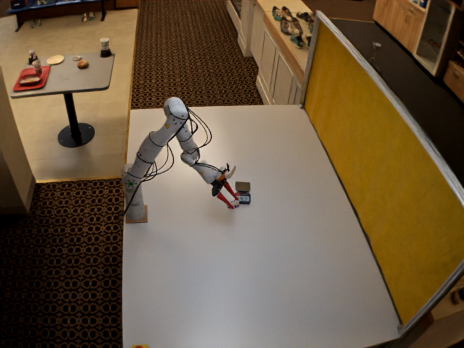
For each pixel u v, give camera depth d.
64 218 2.966
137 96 4.314
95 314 2.391
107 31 5.646
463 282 1.616
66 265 2.647
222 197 1.916
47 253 2.702
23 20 6.064
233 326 1.621
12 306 2.324
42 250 2.715
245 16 5.007
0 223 2.847
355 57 1.965
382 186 1.857
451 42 4.763
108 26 5.797
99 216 3.017
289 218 2.106
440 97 4.944
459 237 1.262
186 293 1.728
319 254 1.937
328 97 2.446
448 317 1.531
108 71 3.262
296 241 1.992
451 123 4.463
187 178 2.279
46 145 3.601
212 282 1.782
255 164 2.410
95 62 3.379
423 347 1.859
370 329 1.622
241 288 1.768
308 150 2.548
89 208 3.068
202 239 1.964
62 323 2.303
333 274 1.850
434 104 4.767
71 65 3.328
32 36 5.531
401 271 1.675
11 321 2.235
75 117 3.577
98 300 2.473
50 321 2.298
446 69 5.005
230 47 5.396
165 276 1.786
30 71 3.232
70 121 3.577
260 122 2.739
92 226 2.937
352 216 2.142
